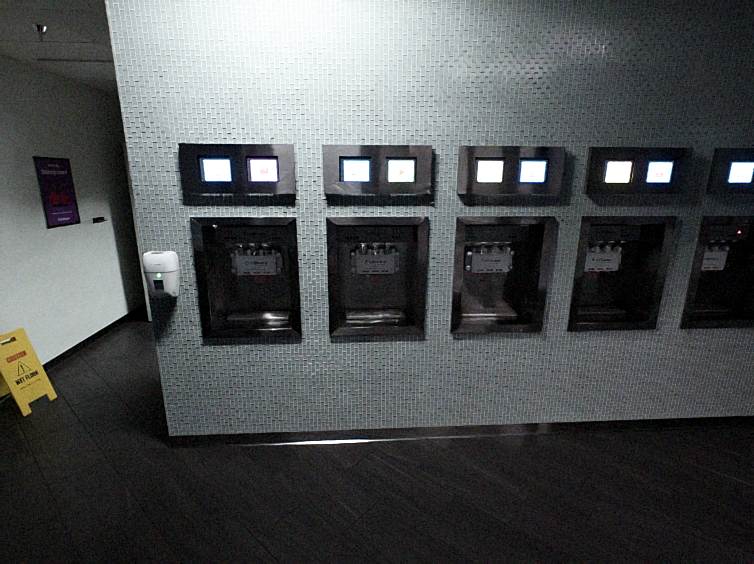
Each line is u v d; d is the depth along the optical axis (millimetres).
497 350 2648
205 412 2629
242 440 2695
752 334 2738
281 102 2190
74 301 4082
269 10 2076
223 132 2209
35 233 3591
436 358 2635
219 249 2634
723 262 2812
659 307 2626
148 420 2977
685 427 2893
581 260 2511
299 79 2167
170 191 2270
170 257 2280
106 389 3408
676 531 2055
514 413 2777
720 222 2505
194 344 2507
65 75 3904
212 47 2103
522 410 2775
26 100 3510
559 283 2556
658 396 2816
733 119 2365
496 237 2665
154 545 1967
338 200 2341
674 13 2200
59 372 3701
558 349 2674
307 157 2270
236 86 2156
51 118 3800
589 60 2234
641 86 2286
